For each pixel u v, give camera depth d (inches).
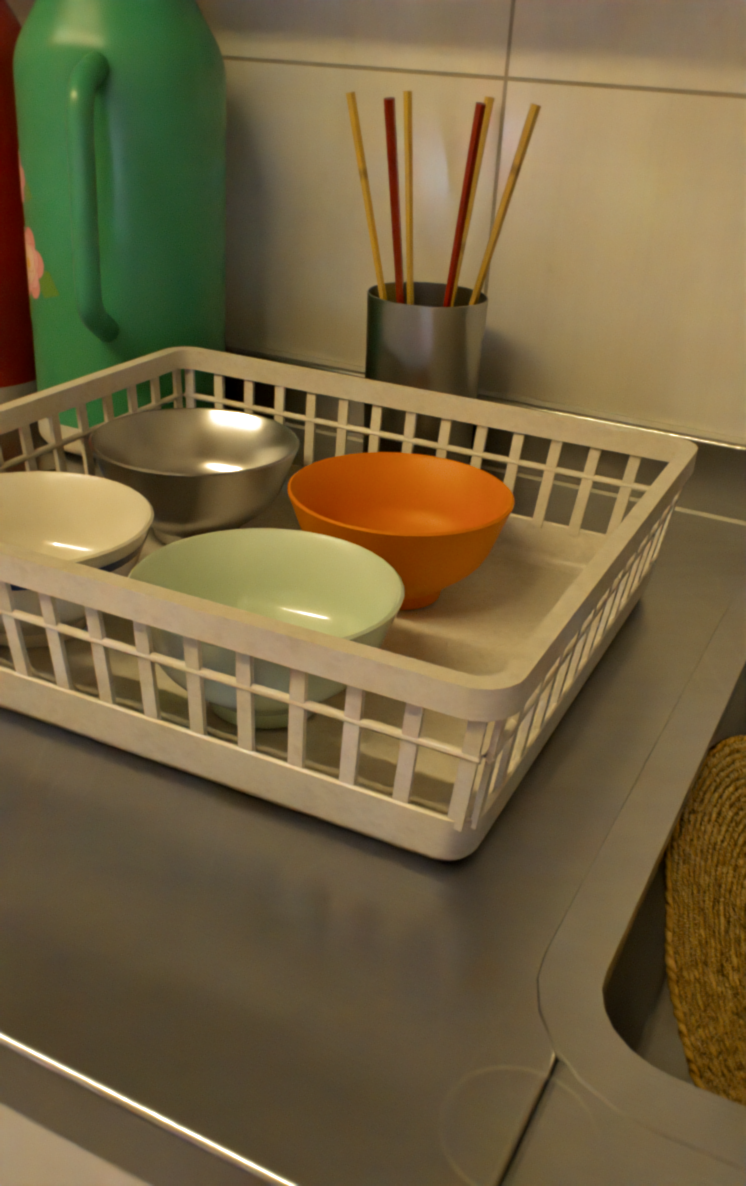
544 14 27.19
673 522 28.78
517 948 14.94
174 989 13.98
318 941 14.86
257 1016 13.67
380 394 26.51
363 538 21.29
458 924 15.28
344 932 15.03
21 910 15.07
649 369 29.06
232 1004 13.82
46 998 13.74
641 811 17.70
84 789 17.50
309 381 27.21
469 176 25.41
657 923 20.59
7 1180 14.90
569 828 17.29
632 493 30.02
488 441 31.37
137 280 28.44
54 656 17.90
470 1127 12.44
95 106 26.65
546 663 15.51
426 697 14.66
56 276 28.68
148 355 27.69
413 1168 11.95
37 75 26.84
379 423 26.81
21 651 18.22
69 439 25.30
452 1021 13.77
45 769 17.91
